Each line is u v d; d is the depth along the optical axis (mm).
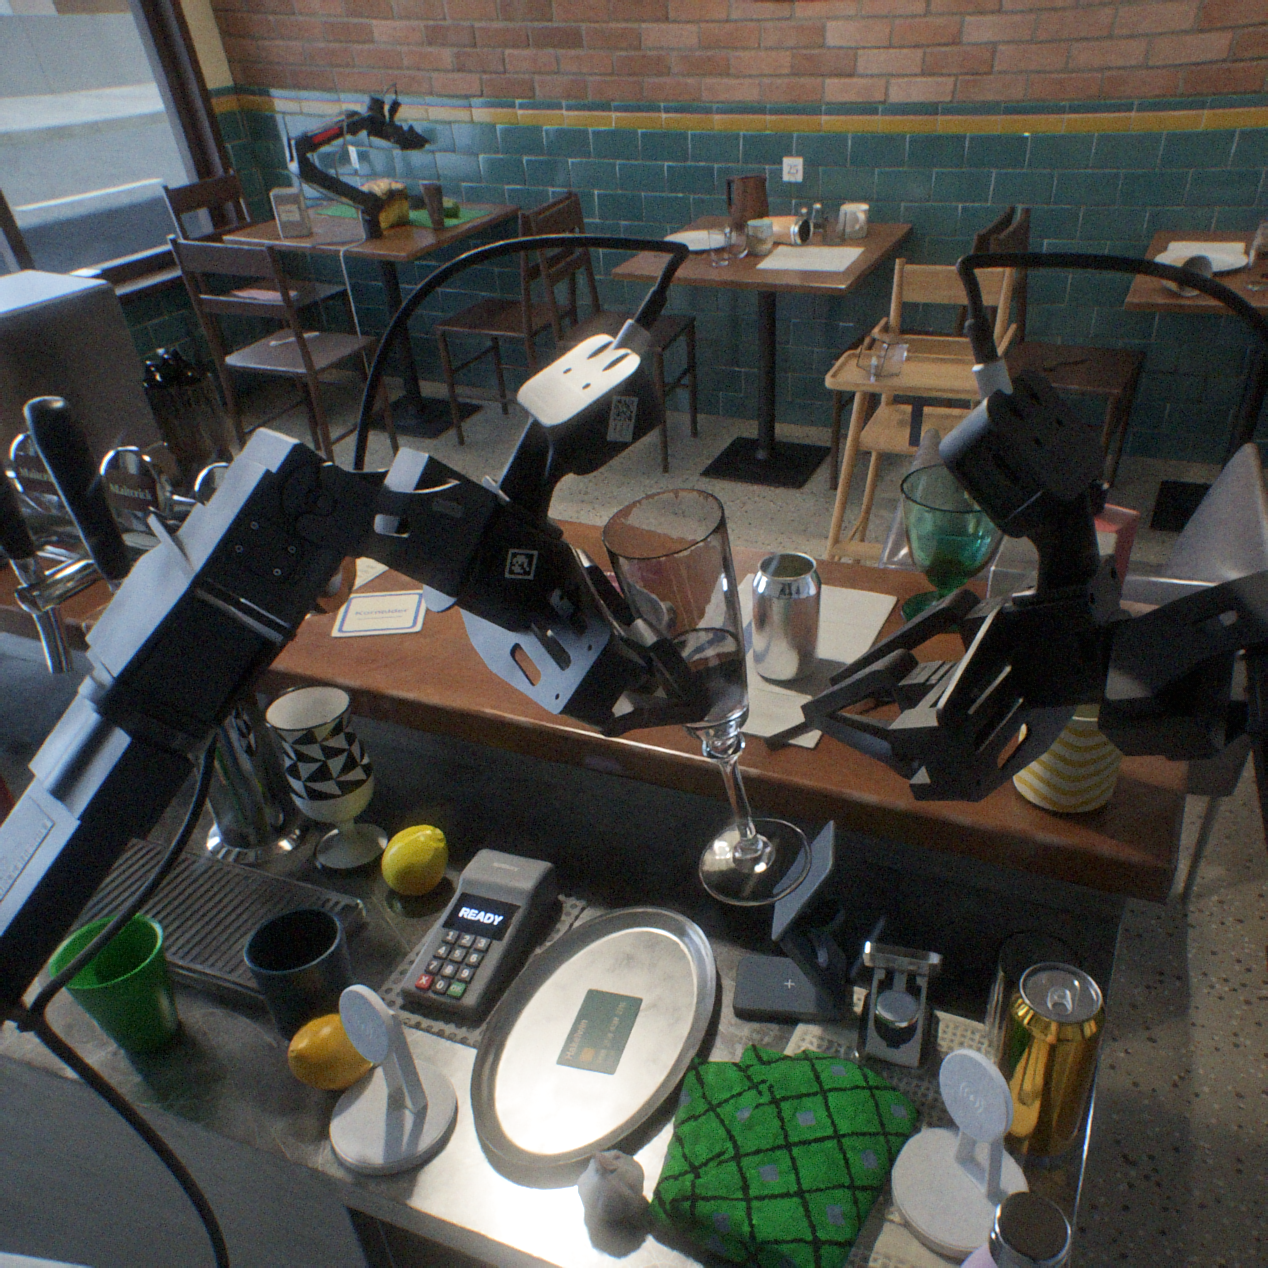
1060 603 418
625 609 554
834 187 4035
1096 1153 1880
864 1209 816
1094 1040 783
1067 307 3962
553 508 4043
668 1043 964
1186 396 3979
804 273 3561
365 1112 911
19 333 1304
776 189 4114
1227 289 399
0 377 1293
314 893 1103
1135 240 3774
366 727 1335
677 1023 981
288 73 4618
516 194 4514
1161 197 3682
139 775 403
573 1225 838
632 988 1015
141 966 925
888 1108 880
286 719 1094
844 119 3903
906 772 474
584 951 1054
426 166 4600
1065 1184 851
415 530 426
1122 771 957
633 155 4248
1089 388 3460
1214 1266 1727
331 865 1155
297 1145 905
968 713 414
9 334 1294
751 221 3754
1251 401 3516
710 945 1056
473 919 1042
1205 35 3436
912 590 1227
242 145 4827
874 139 3902
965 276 385
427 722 1107
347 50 4469
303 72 4591
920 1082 923
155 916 1117
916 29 3686
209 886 1119
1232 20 3399
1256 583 379
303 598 416
